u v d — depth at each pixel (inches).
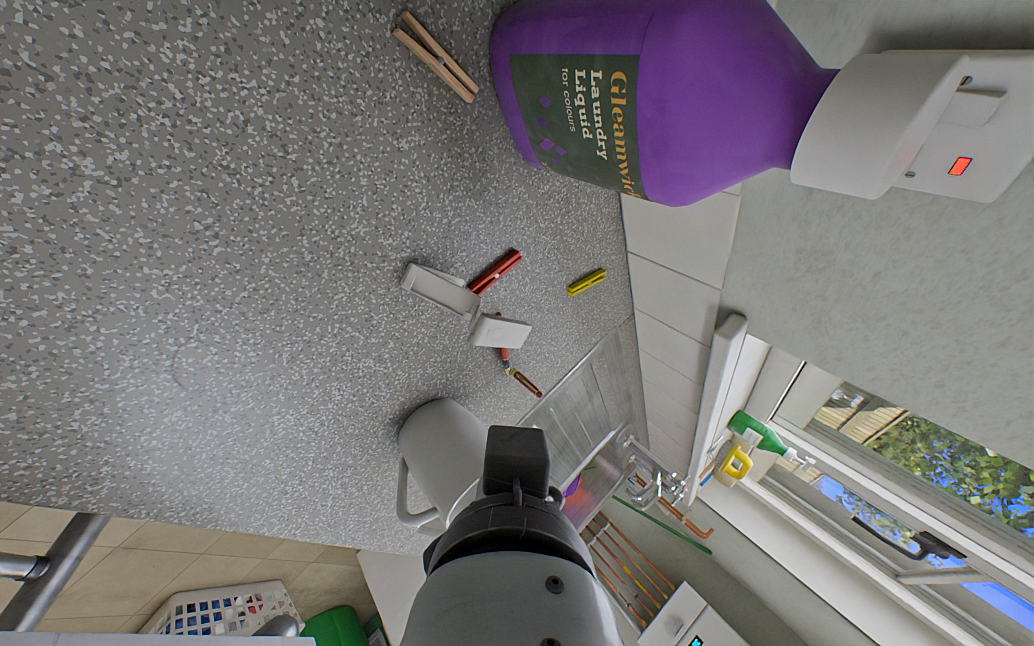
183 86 7.91
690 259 18.83
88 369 9.28
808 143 6.89
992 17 7.45
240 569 64.56
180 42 7.58
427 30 10.21
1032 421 12.34
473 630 4.08
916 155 9.24
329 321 12.70
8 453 9.12
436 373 17.38
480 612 4.30
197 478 12.54
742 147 7.91
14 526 40.63
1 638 9.52
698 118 7.92
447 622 4.22
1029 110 7.50
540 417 26.94
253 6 7.97
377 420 16.50
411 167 11.82
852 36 9.10
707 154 8.42
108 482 10.87
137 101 7.62
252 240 10.10
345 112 9.97
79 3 6.63
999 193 8.69
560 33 9.27
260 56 8.41
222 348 10.99
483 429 17.28
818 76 6.96
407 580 76.87
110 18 6.91
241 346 11.30
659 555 89.88
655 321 26.07
